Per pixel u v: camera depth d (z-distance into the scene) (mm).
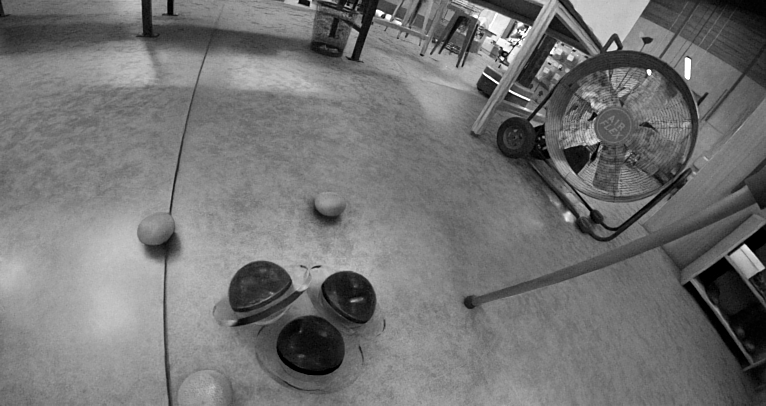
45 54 599
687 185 1250
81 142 439
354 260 512
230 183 535
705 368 622
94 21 927
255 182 563
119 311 284
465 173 943
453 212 742
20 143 356
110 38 835
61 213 325
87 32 817
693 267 1131
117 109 556
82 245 313
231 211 487
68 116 468
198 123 635
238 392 285
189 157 541
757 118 813
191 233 421
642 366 538
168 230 366
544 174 1172
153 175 468
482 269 615
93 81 597
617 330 617
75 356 216
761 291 757
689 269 1163
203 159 553
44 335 208
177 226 418
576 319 596
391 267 530
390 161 817
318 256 490
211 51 1010
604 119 876
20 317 200
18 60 519
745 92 3797
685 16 4743
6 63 484
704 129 4980
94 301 273
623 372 504
